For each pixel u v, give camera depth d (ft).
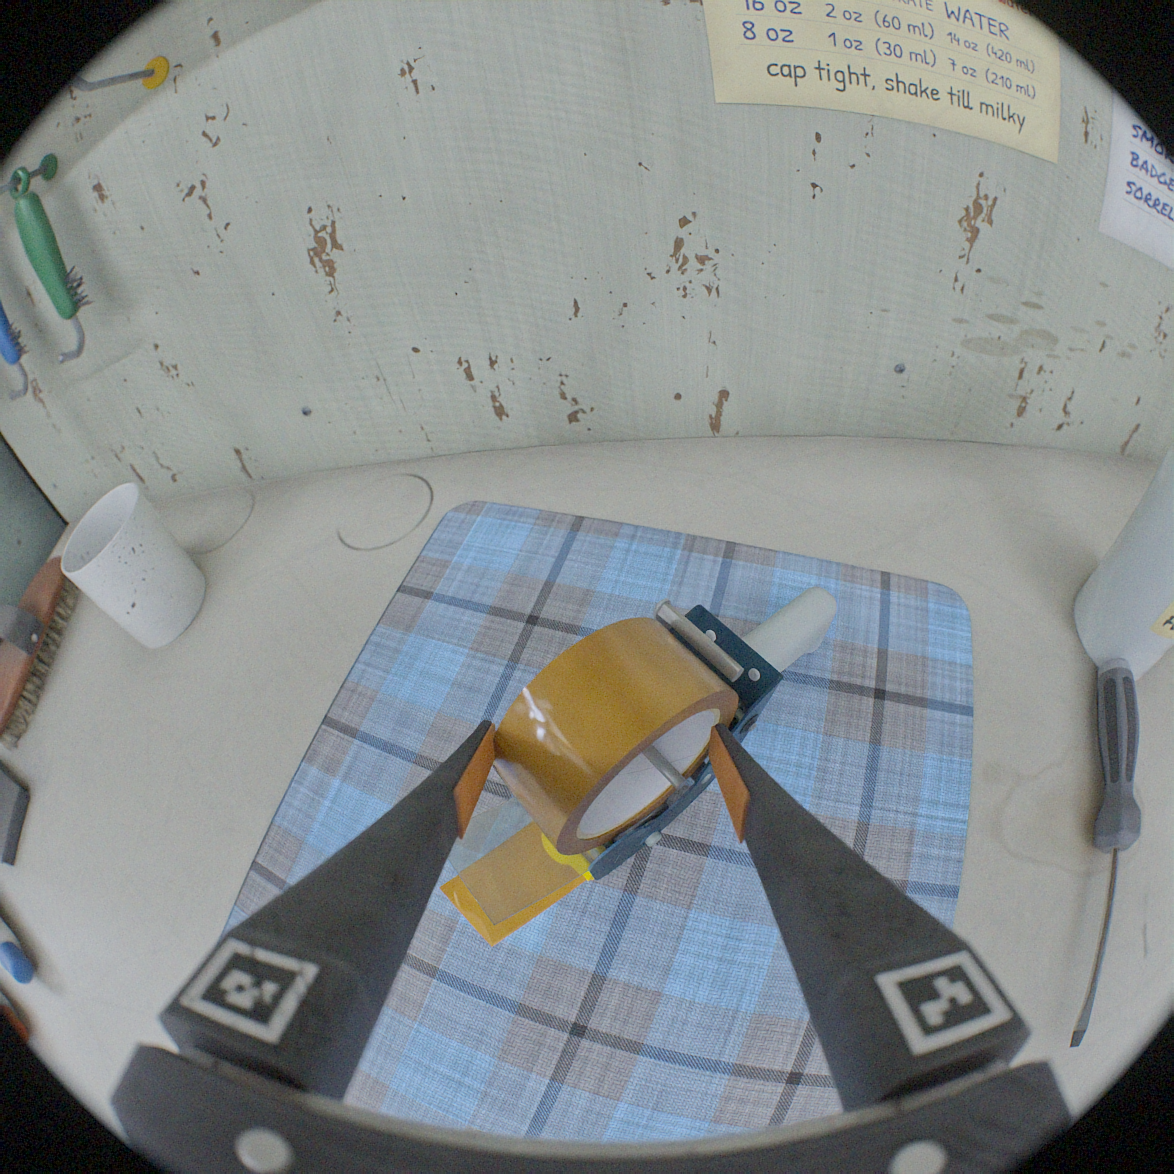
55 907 0.660
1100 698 0.662
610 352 1.060
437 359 1.086
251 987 0.169
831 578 0.946
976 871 0.604
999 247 0.727
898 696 0.793
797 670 0.851
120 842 0.772
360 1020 0.196
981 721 0.741
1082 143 0.463
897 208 0.729
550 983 0.616
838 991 0.196
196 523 1.337
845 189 0.725
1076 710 0.704
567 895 0.692
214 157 0.659
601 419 1.198
